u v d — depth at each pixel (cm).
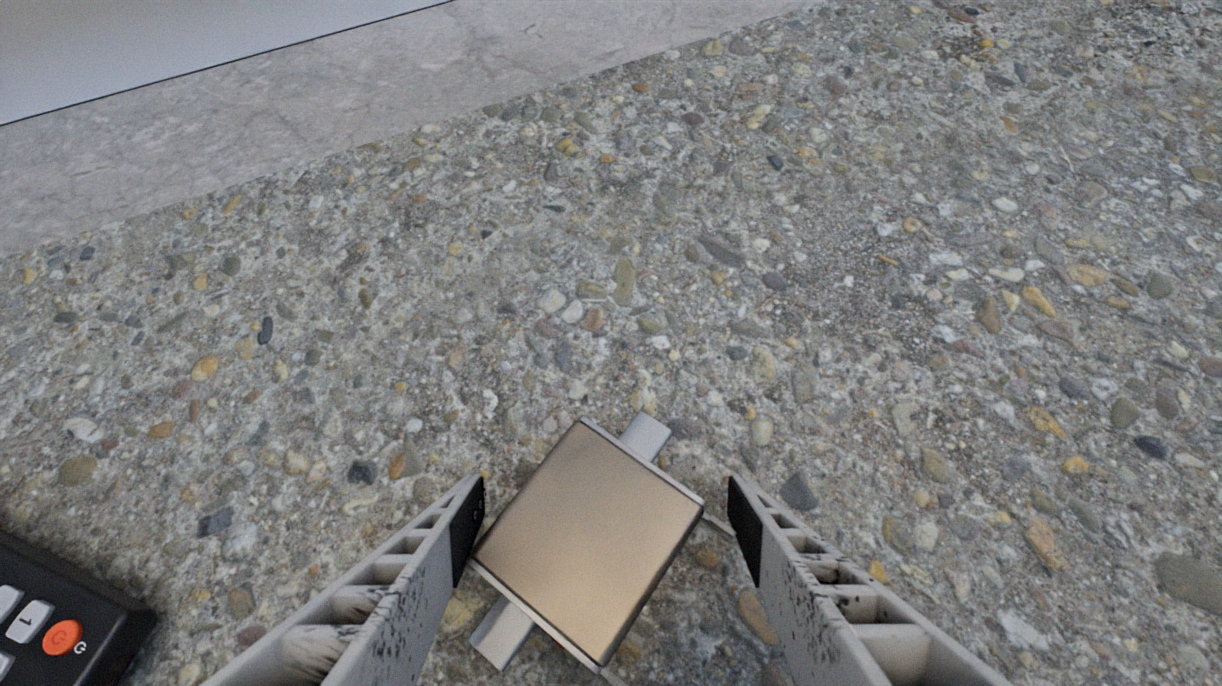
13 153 25.8
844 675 8.7
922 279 21.1
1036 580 16.3
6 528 17.8
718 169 24.0
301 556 17.1
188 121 26.4
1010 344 19.8
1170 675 15.1
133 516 17.8
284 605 16.5
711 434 18.6
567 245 22.3
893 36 27.7
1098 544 16.7
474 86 27.0
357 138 25.6
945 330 20.1
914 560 16.6
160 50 26.7
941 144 24.3
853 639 8.8
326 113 26.4
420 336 20.6
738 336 20.2
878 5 28.9
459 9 29.9
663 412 19.0
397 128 25.8
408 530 12.7
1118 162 23.5
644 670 15.5
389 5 29.2
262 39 28.1
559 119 25.7
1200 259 21.2
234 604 16.6
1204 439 18.0
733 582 16.5
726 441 18.4
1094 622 15.7
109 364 20.4
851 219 22.5
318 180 24.3
